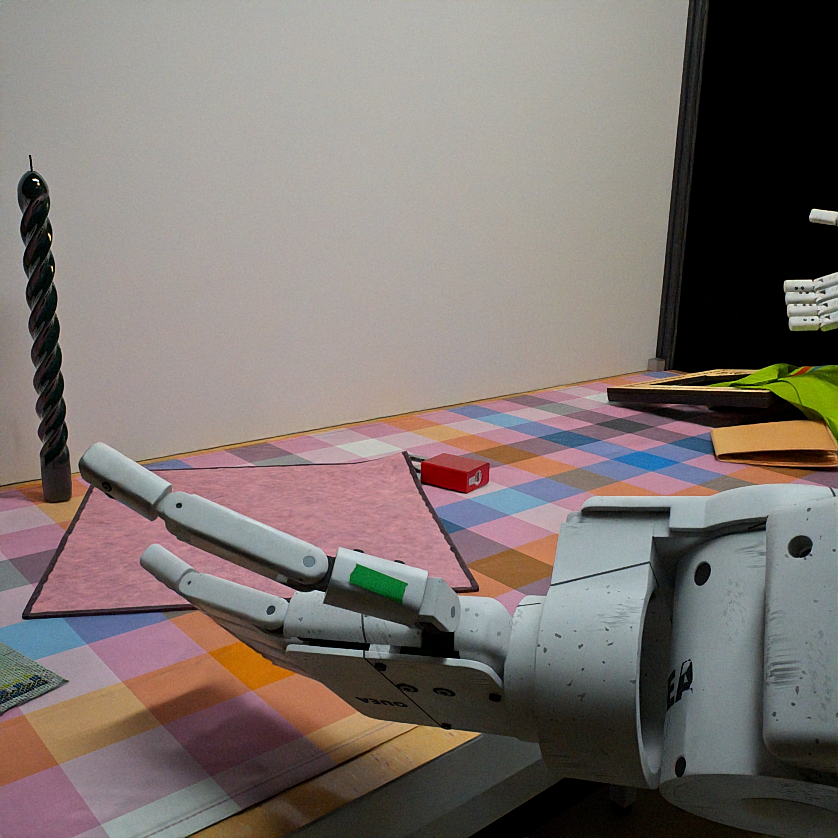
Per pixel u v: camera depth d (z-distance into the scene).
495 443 0.878
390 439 0.881
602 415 1.005
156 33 0.719
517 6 0.971
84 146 0.701
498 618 0.295
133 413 0.777
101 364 0.748
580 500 0.719
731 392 0.928
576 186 1.099
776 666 0.230
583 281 1.148
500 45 0.967
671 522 0.295
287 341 0.867
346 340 0.915
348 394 0.931
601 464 0.818
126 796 0.353
